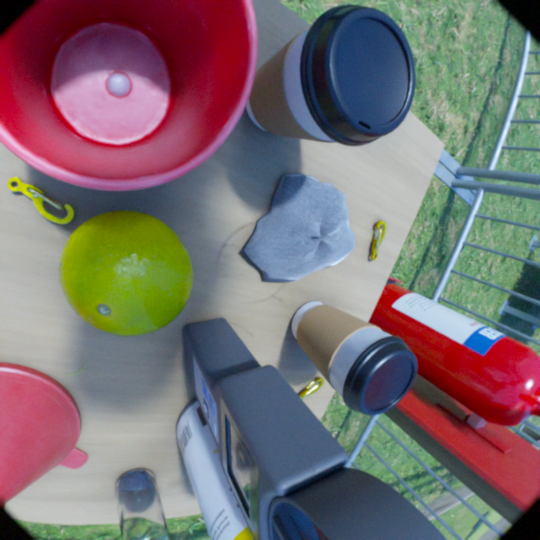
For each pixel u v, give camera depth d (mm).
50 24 125
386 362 208
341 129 140
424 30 965
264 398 153
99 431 243
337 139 148
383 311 638
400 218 324
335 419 1436
